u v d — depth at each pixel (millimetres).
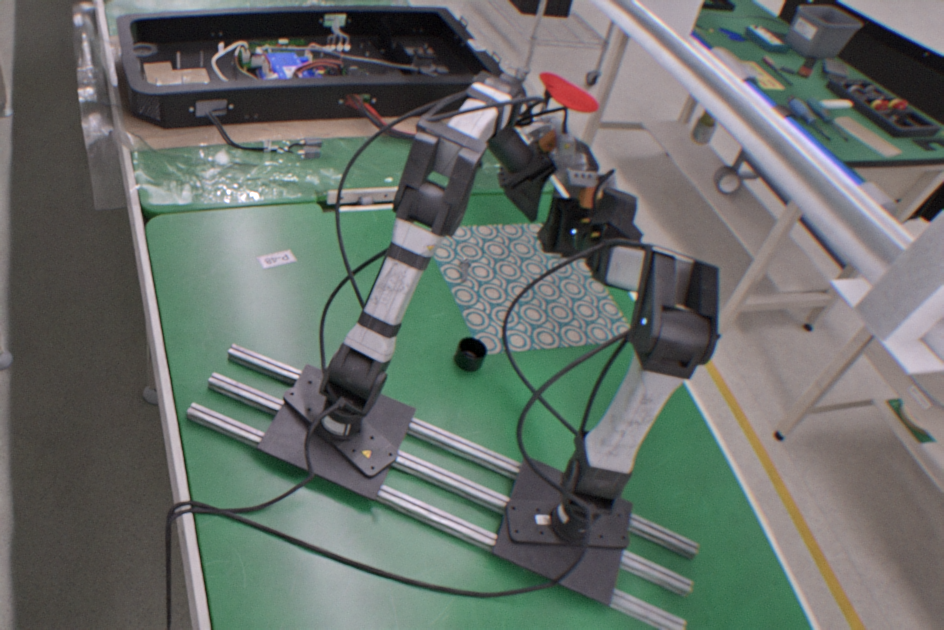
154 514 2119
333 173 1677
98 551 2061
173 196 1646
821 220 545
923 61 2048
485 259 1496
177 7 2222
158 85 1738
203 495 1208
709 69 644
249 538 1160
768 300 2264
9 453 2260
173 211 1618
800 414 2013
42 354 2478
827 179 532
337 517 1173
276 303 1443
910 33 3986
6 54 3704
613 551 1075
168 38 2052
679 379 843
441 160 1019
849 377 2271
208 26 2031
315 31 2059
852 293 502
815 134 1822
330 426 1200
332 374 1150
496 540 1103
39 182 3020
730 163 3053
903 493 1978
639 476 1179
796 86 1995
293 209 1605
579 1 4088
